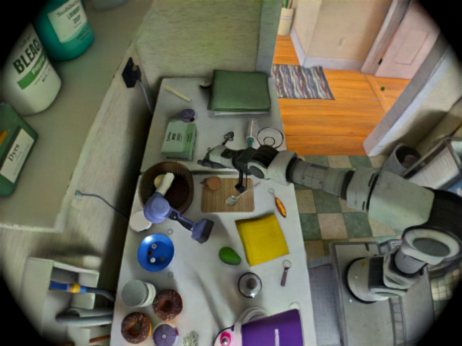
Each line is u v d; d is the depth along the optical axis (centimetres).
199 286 76.3
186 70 135.6
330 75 285.0
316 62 285.3
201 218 89.2
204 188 95.8
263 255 81.5
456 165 124.5
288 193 95.2
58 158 33.7
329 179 43.1
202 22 110.2
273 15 105.8
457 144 131.8
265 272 78.9
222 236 85.5
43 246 55.9
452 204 31.2
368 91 270.7
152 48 121.7
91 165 81.7
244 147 107.8
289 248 83.4
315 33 252.1
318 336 127.7
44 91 37.7
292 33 328.9
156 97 153.5
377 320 73.8
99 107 39.7
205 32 115.0
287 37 334.3
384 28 233.5
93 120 38.0
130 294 63.9
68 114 38.8
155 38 116.6
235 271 79.1
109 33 54.6
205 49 123.8
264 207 91.8
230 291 75.6
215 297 74.5
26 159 32.9
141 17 59.1
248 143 105.6
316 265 123.6
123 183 108.8
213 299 74.2
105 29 56.0
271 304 73.4
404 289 58.8
